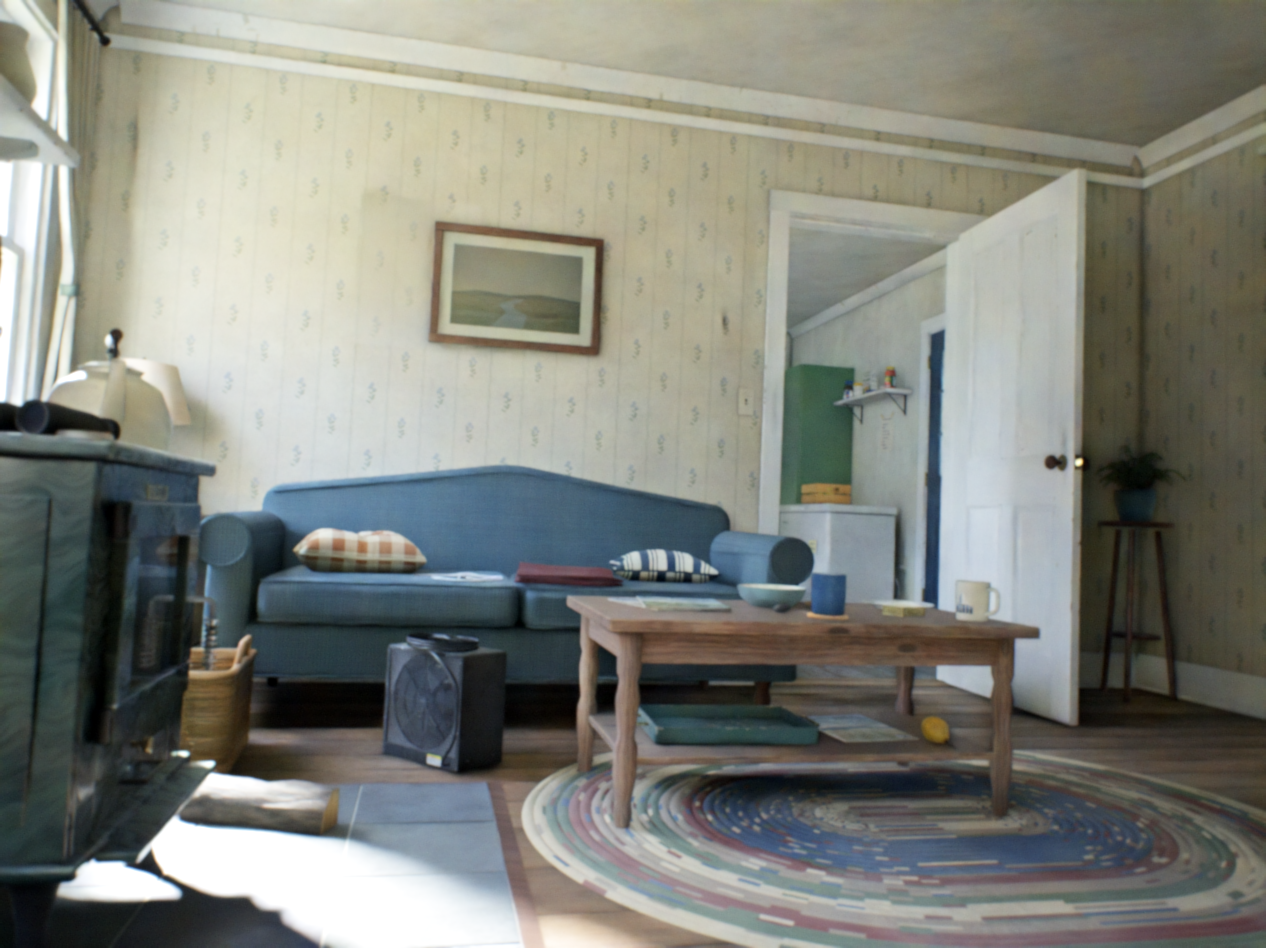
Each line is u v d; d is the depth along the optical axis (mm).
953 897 1730
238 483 3631
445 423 3812
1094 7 3365
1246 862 1997
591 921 1576
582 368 3945
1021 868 1898
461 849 1871
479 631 2970
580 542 3703
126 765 1465
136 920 1490
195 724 2252
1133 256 4555
